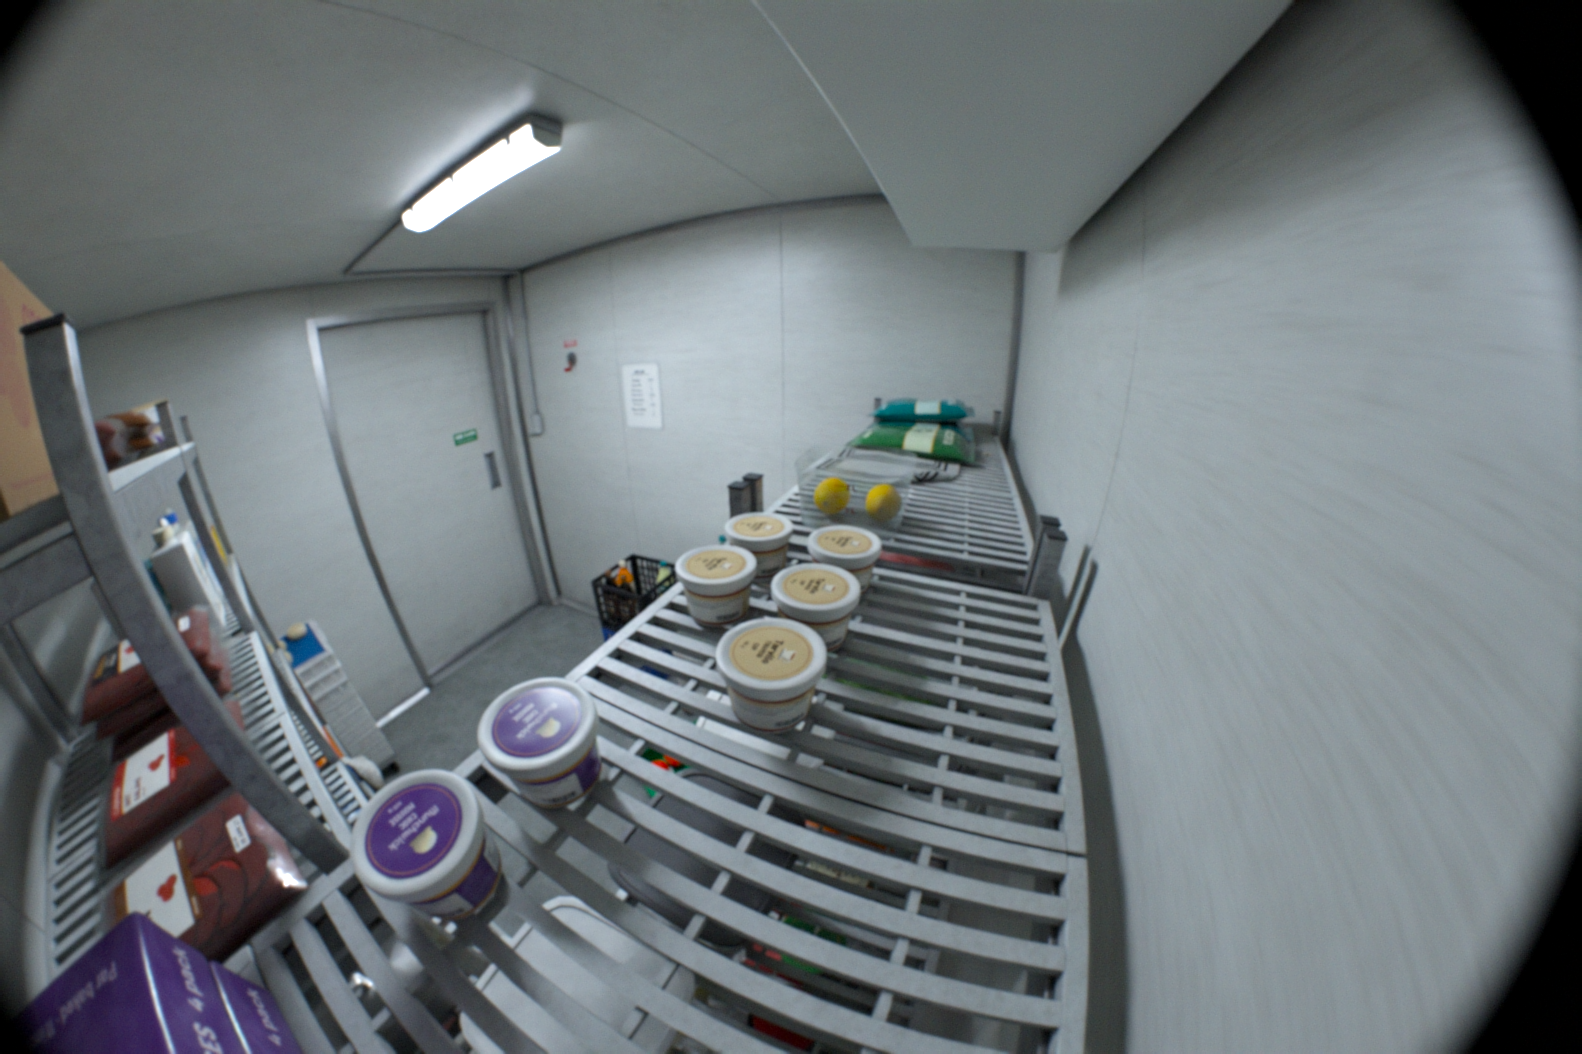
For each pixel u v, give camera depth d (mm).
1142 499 325
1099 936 185
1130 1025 109
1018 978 258
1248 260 149
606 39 433
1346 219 66
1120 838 220
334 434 1507
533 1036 219
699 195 1268
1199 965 94
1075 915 164
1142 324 327
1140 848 191
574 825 247
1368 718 65
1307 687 102
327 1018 226
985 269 1202
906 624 449
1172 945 119
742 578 430
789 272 1503
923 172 372
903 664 395
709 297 1684
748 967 652
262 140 349
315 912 150
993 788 259
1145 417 327
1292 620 121
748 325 1663
